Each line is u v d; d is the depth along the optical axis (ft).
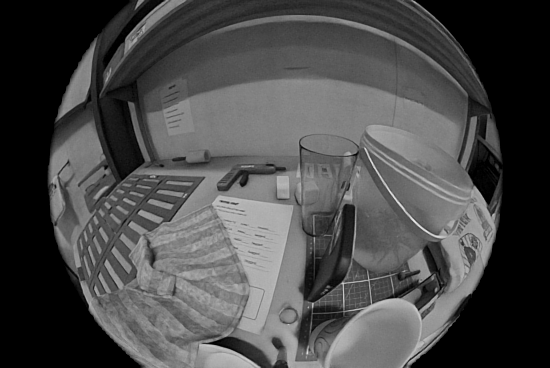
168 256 0.624
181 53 1.196
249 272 0.674
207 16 0.574
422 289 0.303
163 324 0.230
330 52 1.108
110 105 1.231
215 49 1.207
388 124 1.430
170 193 1.317
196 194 1.287
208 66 1.354
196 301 0.482
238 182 1.419
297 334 0.371
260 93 1.541
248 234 0.899
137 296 0.289
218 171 1.641
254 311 0.485
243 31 1.055
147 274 0.434
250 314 0.470
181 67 1.338
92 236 0.536
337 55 1.111
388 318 0.169
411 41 0.456
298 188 1.058
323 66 1.233
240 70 1.384
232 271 0.643
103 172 2.762
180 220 0.980
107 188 1.778
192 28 0.691
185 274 0.545
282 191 1.107
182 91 1.567
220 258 0.728
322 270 0.433
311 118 1.632
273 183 1.369
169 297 0.428
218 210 1.096
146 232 0.846
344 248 0.272
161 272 0.496
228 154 2.107
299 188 1.049
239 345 0.316
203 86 1.527
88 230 0.561
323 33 0.970
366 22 0.583
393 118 1.361
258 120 1.748
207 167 1.756
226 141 1.984
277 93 1.517
